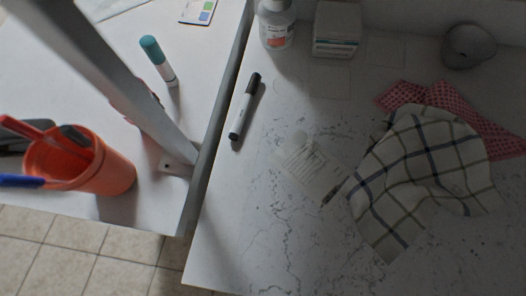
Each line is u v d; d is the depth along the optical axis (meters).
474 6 0.395
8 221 1.226
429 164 0.346
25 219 1.229
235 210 0.339
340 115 0.393
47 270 1.141
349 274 0.306
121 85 0.179
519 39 0.434
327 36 0.395
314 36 0.413
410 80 0.419
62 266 1.147
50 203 0.344
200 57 0.442
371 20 0.450
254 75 0.404
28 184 0.229
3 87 0.420
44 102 0.408
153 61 0.354
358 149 0.370
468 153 0.345
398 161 0.336
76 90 0.417
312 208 0.337
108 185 0.305
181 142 0.299
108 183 0.302
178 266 1.143
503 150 0.364
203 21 0.471
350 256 0.314
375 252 0.315
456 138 0.341
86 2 0.497
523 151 0.358
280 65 0.434
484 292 0.298
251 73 0.428
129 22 0.477
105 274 1.132
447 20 0.425
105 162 0.282
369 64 0.433
